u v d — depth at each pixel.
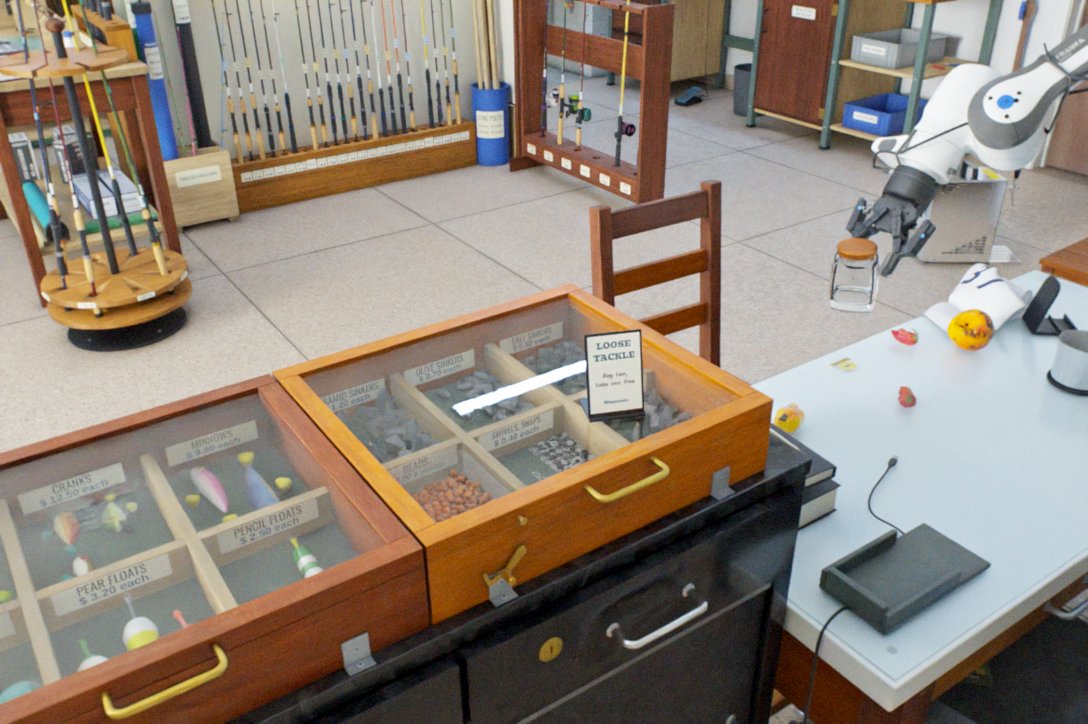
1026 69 1.361
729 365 3.272
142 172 4.431
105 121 5.924
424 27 4.871
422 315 3.636
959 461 1.462
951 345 1.791
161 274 3.475
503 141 5.226
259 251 4.215
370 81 4.807
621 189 4.537
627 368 0.968
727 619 1.119
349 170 4.870
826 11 5.191
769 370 3.239
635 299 3.743
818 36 5.281
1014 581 1.227
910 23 5.482
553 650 0.904
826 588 1.195
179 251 3.940
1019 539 1.300
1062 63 1.343
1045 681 1.455
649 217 2.084
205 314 3.663
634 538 0.945
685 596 1.000
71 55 3.144
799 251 4.155
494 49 5.075
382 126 4.939
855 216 1.557
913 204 1.493
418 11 4.890
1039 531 1.314
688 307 2.231
